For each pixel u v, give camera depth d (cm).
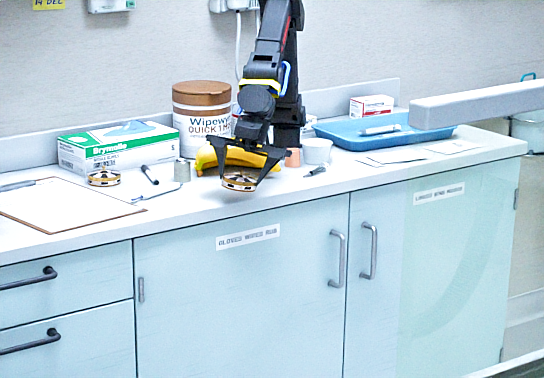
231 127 309.7
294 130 291.3
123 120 290.6
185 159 272.4
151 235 250.5
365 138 307.2
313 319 285.0
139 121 284.9
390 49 335.5
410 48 339.7
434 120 116.7
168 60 295.0
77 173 276.5
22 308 238.0
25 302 237.9
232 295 268.2
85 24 279.0
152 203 257.4
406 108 346.0
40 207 252.6
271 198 264.4
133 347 256.8
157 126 289.2
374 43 331.5
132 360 257.7
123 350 255.5
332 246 281.2
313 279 281.0
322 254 280.1
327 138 303.3
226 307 268.3
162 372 263.5
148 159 283.1
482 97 119.7
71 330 246.3
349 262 286.0
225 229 261.2
